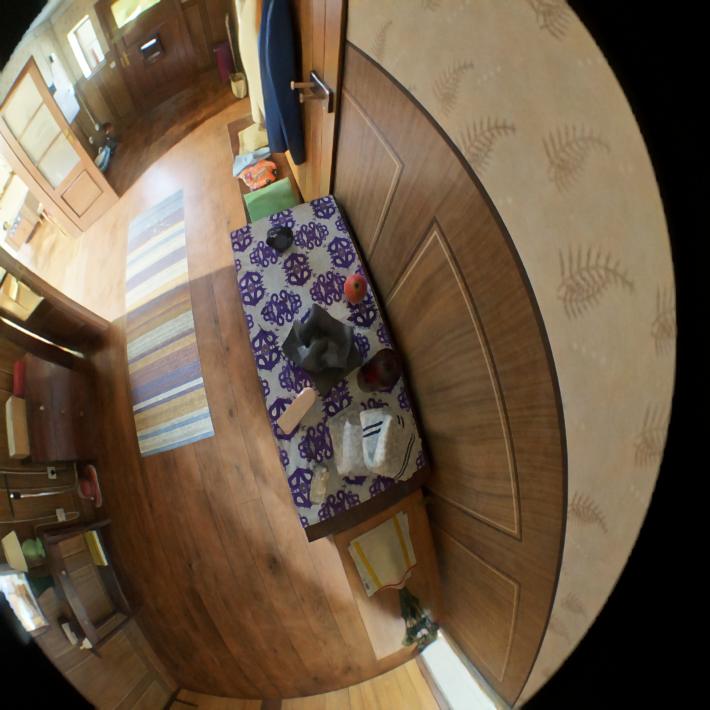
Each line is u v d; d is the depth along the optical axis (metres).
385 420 0.505
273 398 0.578
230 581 1.128
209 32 1.868
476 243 0.258
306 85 0.512
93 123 1.805
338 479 0.529
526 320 0.198
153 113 2.378
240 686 0.790
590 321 0.099
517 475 0.229
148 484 1.277
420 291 0.443
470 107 0.175
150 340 1.523
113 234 1.802
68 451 0.943
